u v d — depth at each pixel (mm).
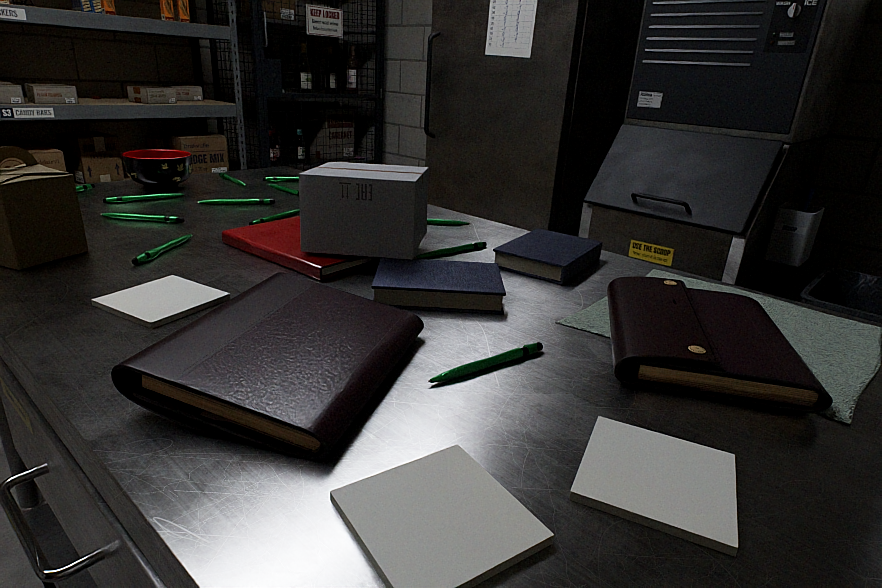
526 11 2080
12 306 603
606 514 364
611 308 634
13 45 2675
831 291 1950
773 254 1897
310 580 305
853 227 2235
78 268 717
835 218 2268
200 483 370
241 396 406
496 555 319
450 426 444
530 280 769
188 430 421
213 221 955
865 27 2068
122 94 3067
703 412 484
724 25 1791
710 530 346
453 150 2477
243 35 3424
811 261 2361
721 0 1779
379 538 326
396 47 3639
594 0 2006
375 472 389
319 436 387
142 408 444
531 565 323
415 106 3649
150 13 3050
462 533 333
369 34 3595
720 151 1829
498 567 315
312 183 716
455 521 341
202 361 435
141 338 552
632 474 391
